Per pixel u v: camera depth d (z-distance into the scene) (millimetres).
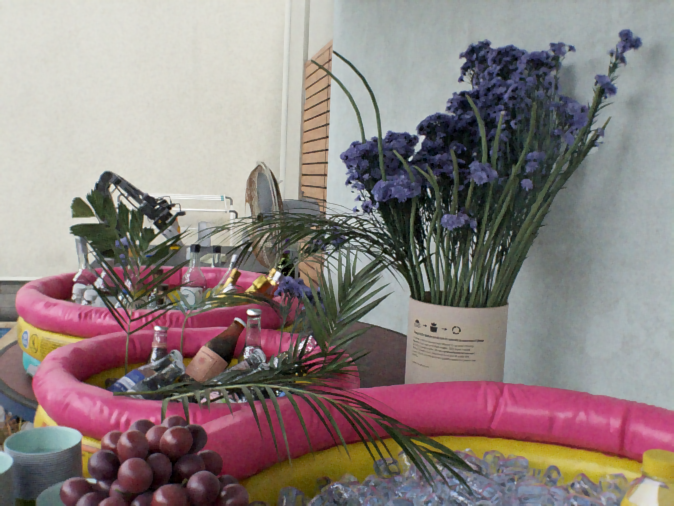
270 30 5661
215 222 5738
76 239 1949
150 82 5493
